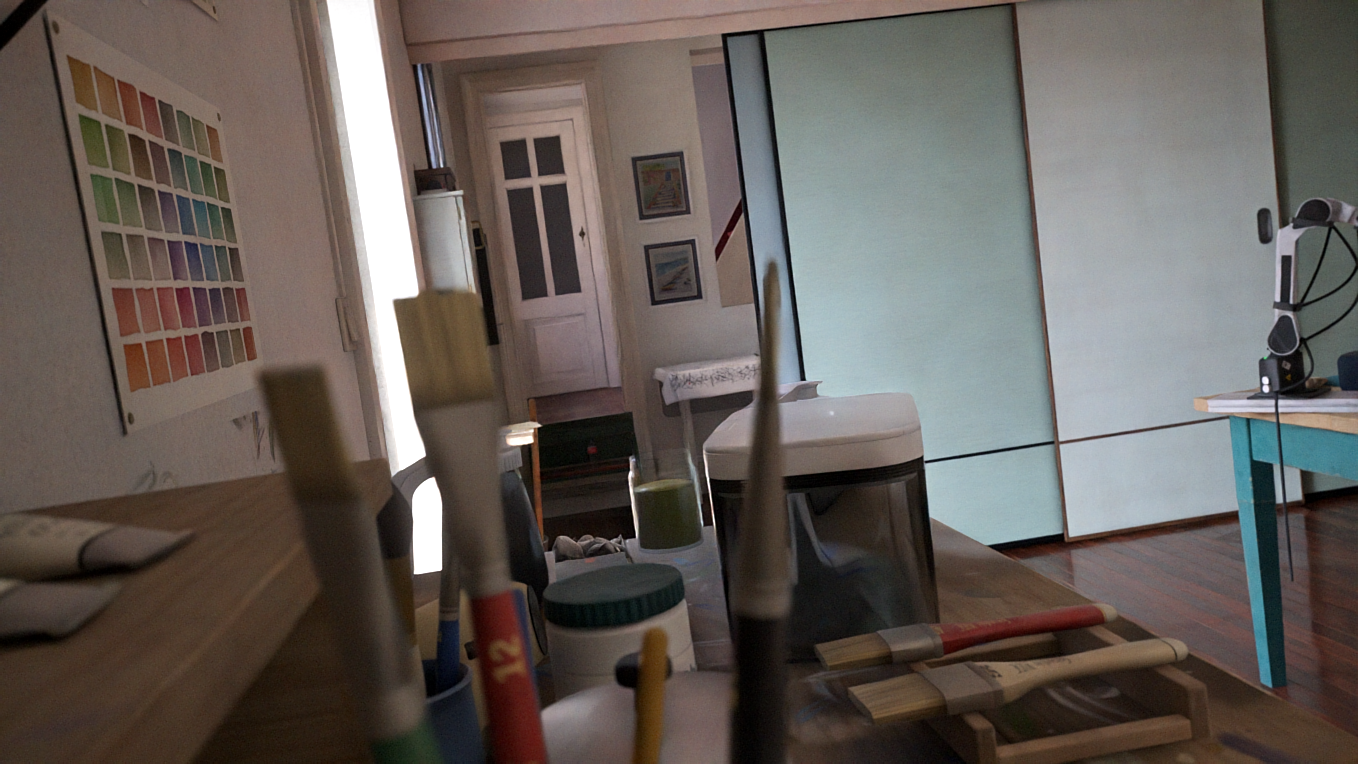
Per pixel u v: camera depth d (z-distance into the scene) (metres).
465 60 6.040
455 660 0.612
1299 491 4.436
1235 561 3.837
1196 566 3.836
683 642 0.627
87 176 0.779
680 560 1.206
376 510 0.485
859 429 0.812
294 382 0.184
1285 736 0.628
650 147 6.210
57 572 0.329
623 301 6.224
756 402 0.228
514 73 6.052
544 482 5.984
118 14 0.908
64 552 0.326
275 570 0.307
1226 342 4.350
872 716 0.629
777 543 0.230
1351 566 3.636
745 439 0.838
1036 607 0.899
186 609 0.273
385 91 2.830
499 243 6.116
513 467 1.070
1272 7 4.312
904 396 0.975
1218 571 3.752
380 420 1.826
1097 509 4.324
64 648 0.251
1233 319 4.347
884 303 4.182
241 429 1.087
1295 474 4.429
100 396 0.756
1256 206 4.327
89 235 0.768
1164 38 4.228
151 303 0.871
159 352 0.872
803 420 0.901
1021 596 0.932
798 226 4.116
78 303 0.742
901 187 4.160
